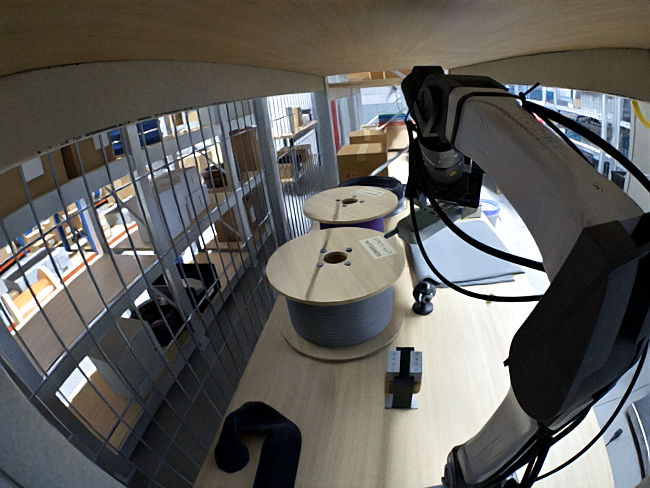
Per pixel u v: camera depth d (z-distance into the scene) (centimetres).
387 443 44.1
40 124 17.0
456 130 23.9
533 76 54.0
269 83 72.3
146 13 16.1
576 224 11.5
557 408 11.1
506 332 61.5
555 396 11.5
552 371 12.1
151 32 20.8
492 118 19.3
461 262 89.4
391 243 72.7
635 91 22.4
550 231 14.3
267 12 24.2
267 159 104.8
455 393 50.7
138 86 29.2
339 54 63.9
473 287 79.0
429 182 42.3
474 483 23.3
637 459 48.2
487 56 66.8
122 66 26.0
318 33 37.8
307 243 78.2
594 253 9.3
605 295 8.7
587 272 9.8
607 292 8.7
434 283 82.9
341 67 100.8
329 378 59.7
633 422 65.7
